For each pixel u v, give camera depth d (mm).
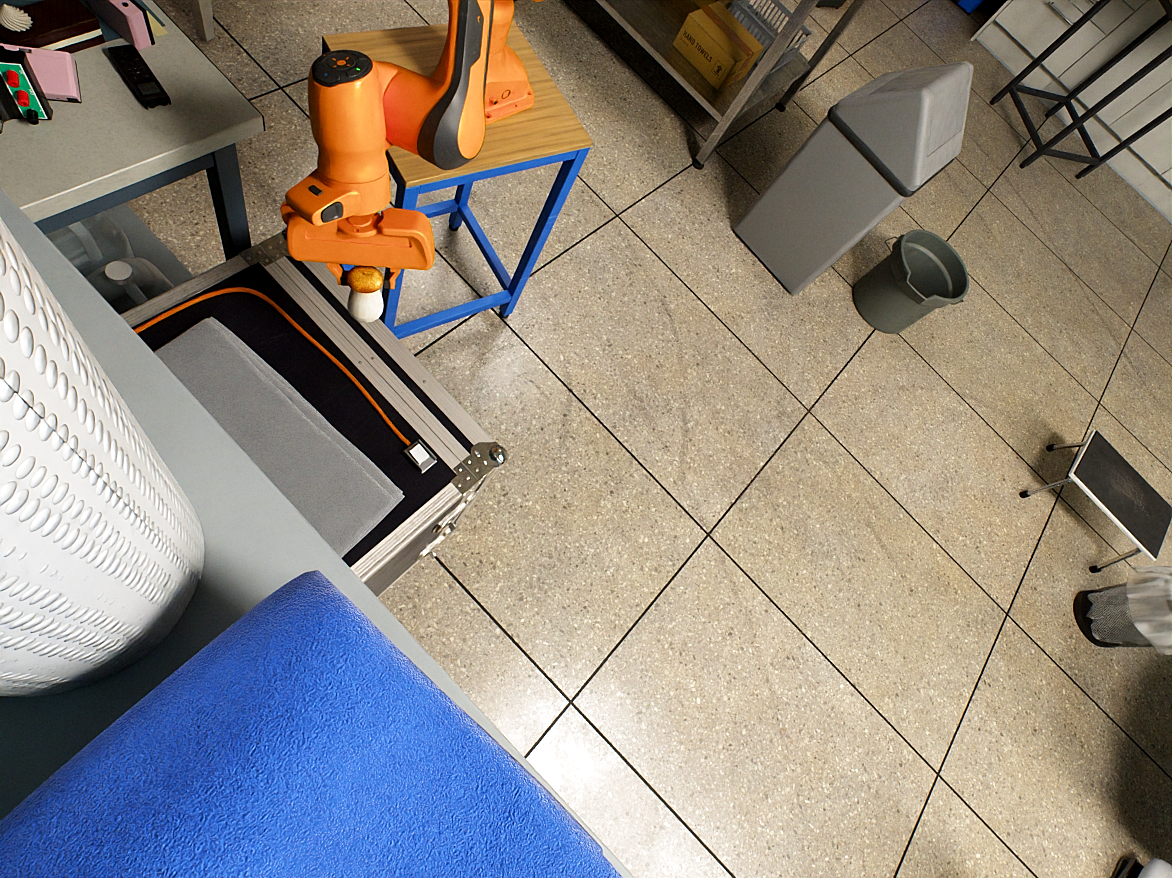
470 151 858
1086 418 2965
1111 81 3722
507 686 1704
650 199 2560
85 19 971
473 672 1689
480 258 2186
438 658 1674
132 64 1000
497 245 2230
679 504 2084
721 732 1848
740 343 2431
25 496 232
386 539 1105
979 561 2419
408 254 951
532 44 2675
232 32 2197
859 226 2254
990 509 2541
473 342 2057
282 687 366
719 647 1944
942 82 1960
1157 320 3492
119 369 544
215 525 524
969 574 2379
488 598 1774
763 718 1905
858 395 2535
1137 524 2459
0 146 900
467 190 2020
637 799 1705
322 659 376
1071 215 3617
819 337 2584
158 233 1850
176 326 1123
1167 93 3610
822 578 2159
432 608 1715
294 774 348
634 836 1668
